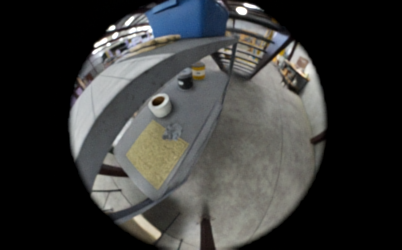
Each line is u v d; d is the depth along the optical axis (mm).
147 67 65
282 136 1183
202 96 523
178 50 95
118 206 605
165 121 437
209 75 663
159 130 406
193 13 122
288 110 1521
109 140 53
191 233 535
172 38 152
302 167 767
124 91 55
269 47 616
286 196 603
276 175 856
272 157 1020
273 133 1234
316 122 950
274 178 839
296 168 806
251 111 1499
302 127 1228
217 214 698
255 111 1499
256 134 1251
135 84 62
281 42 299
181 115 453
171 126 416
